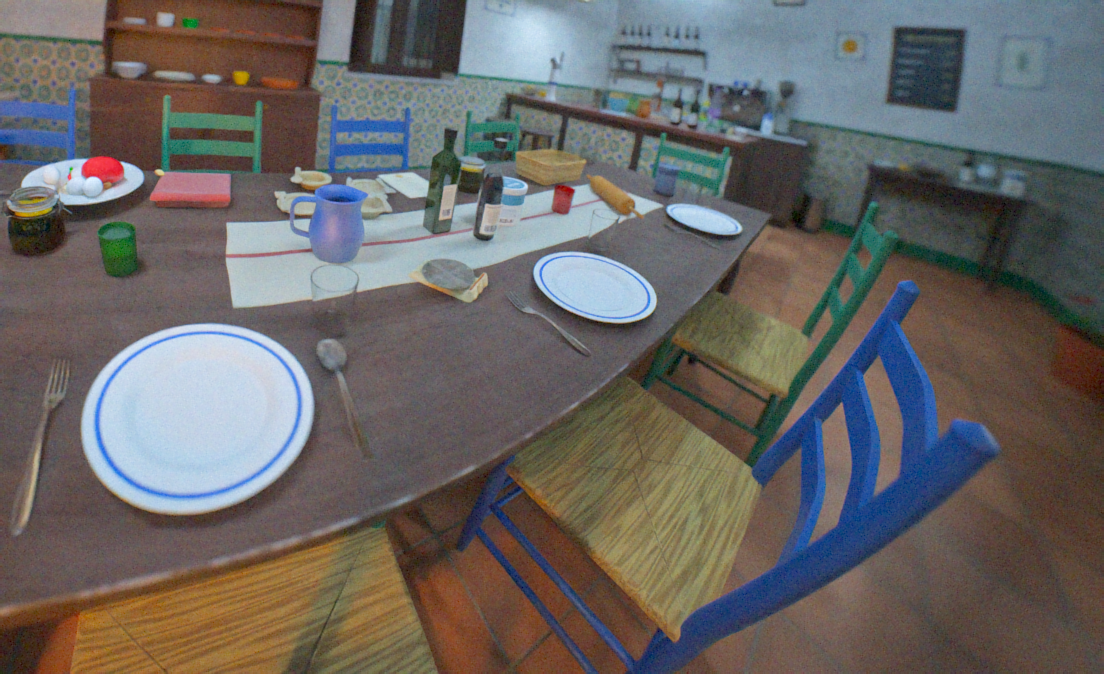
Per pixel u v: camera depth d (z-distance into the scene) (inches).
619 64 178.79
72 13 80.37
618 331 19.34
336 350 17.12
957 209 51.99
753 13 121.65
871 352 10.64
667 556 10.36
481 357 17.62
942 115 58.53
